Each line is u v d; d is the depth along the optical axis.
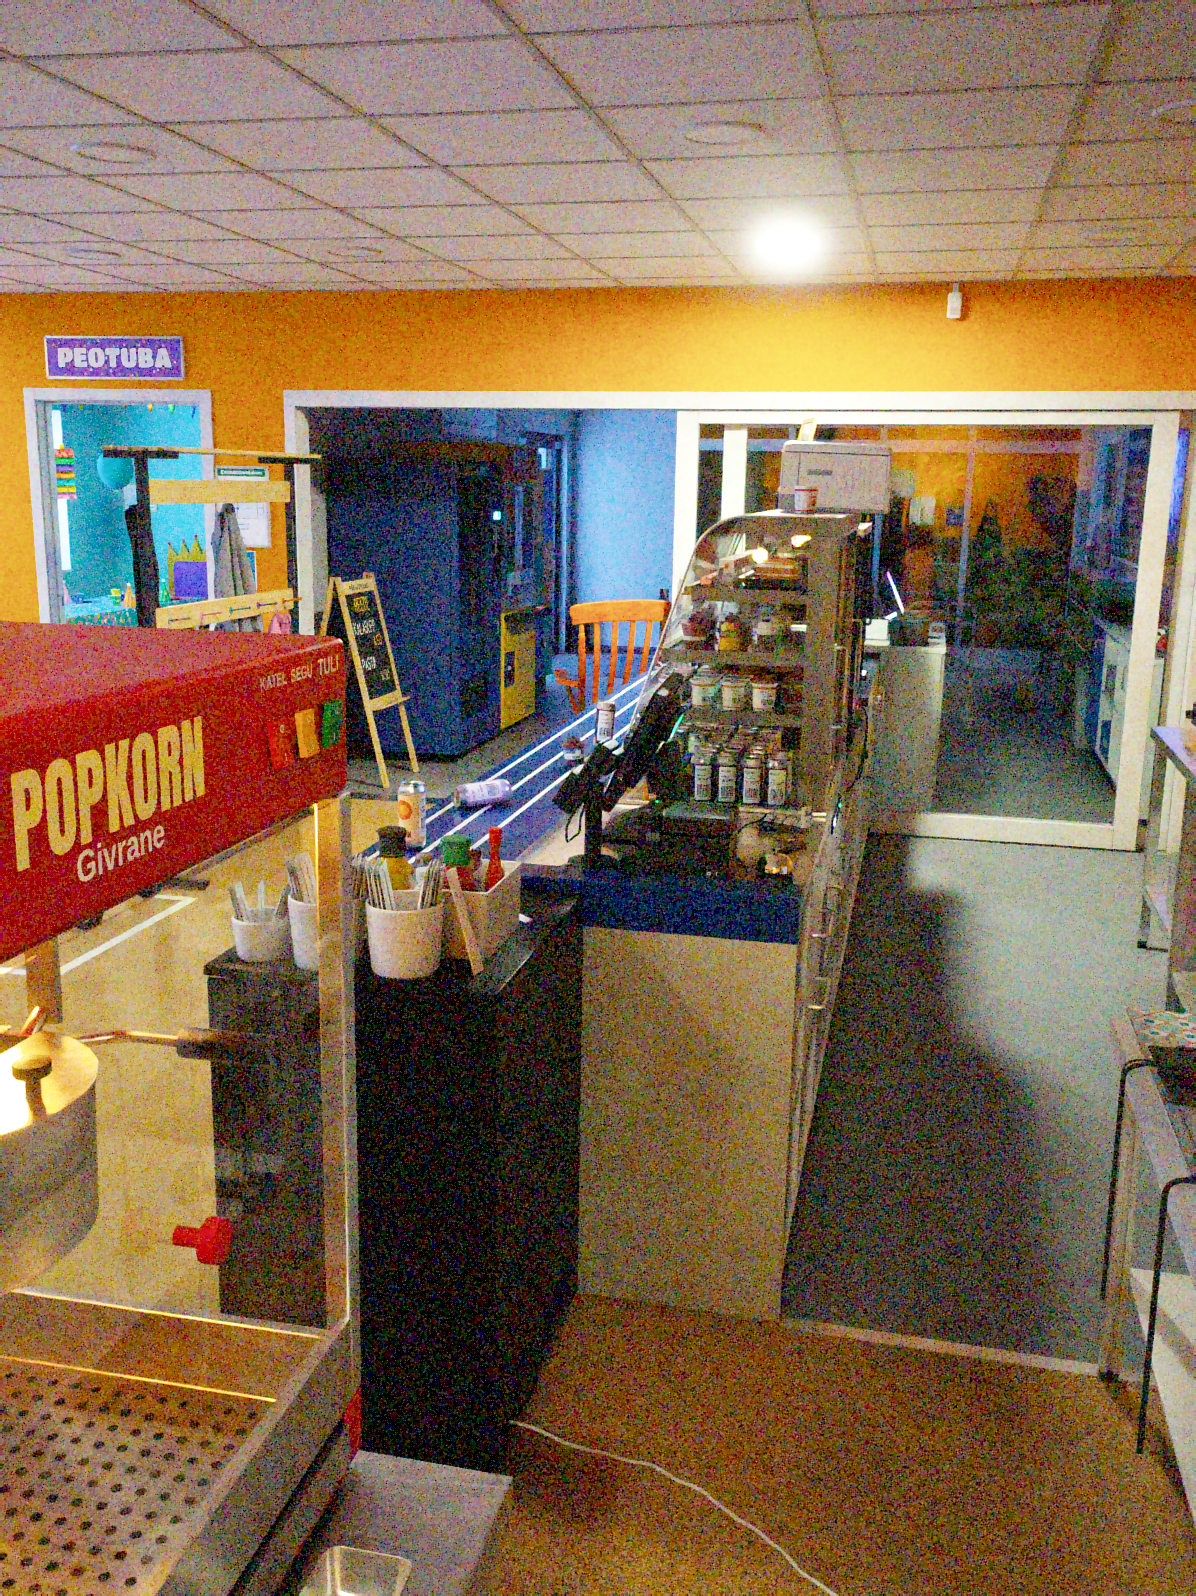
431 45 3.123
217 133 3.966
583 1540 2.374
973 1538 2.397
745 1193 2.950
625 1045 2.944
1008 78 3.312
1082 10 2.844
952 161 4.151
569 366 7.023
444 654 8.568
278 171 4.418
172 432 12.509
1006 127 3.757
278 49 3.164
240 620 6.682
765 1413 2.701
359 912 2.409
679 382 6.919
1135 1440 2.651
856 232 5.322
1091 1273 3.203
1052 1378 2.826
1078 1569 2.337
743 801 3.657
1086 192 4.569
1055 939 5.553
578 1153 2.999
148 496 5.727
